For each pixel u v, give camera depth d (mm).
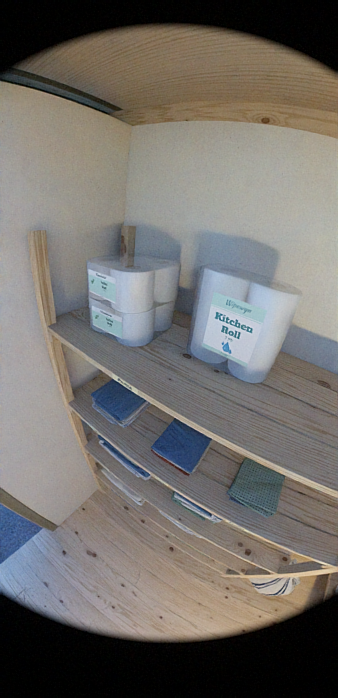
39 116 333
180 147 518
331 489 237
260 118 379
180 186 578
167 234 676
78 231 611
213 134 452
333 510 442
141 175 630
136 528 1185
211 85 336
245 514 468
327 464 278
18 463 687
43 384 710
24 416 668
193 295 715
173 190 596
